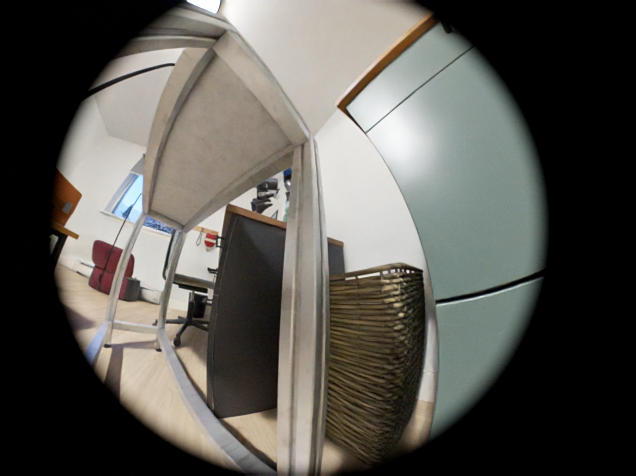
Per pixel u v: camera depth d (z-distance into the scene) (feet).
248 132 0.820
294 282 0.422
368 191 2.355
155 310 2.780
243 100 0.614
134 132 3.756
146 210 1.492
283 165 0.963
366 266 1.988
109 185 3.117
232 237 1.423
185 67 0.306
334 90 3.720
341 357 0.699
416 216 0.314
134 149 4.290
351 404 0.468
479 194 0.165
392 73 0.444
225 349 0.907
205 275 5.193
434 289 0.222
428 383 0.584
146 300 3.209
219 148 0.913
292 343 0.328
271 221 1.771
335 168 3.504
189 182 1.225
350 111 0.752
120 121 2.835
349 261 2.316
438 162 0.268
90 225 2.195
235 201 7.526
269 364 1.040
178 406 0.423
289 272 0.444
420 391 0.589
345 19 1.440
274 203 7.845
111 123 2.603
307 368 0.266
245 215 1.586
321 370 0.300
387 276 0.649
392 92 0.445
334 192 3.269
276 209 7.119
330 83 3.496
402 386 0.386
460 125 0.196
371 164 2.421
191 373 1.001
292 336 0.339
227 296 1.152
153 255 4.035
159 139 0.624
